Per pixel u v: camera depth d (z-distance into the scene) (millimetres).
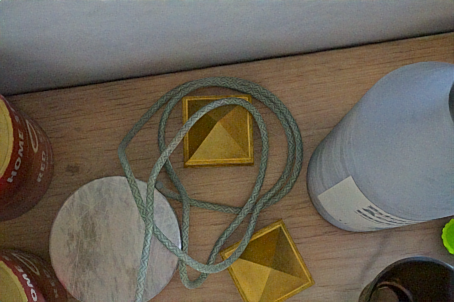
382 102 337
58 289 502
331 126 545
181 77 548
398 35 555
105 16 418
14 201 481
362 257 531
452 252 523
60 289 508
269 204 531
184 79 548
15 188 461
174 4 416
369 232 534
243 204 535
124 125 542
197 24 457
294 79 550
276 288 504
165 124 539
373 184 349
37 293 442
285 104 547
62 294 509
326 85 550
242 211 525
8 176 436
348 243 533
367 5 472
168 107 539
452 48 556
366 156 344
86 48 470
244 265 506
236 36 494
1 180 428
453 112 273
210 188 537
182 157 540
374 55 554
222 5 430
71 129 541
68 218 470
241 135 522
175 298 525
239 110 524
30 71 502
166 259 467
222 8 435
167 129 542
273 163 540
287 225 534
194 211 534
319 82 550
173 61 530
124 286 464
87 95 545
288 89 549
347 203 421
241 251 508
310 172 511
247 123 530
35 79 523
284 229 520
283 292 510
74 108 543
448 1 490
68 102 544
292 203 536
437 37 557
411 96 319
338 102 548
